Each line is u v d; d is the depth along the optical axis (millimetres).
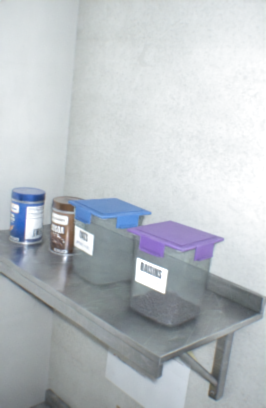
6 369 1458
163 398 1197
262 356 984
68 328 1476
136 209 1032
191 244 836
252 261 985
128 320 873
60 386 1531
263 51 932
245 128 974
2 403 1479
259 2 931
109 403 1357
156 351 779
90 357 1405
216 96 1019
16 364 1480
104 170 1299
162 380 1195
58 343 1521
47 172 1389
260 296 962
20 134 1300
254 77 951
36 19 1252
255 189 967
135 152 1208
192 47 1055
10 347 1449
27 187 1258
